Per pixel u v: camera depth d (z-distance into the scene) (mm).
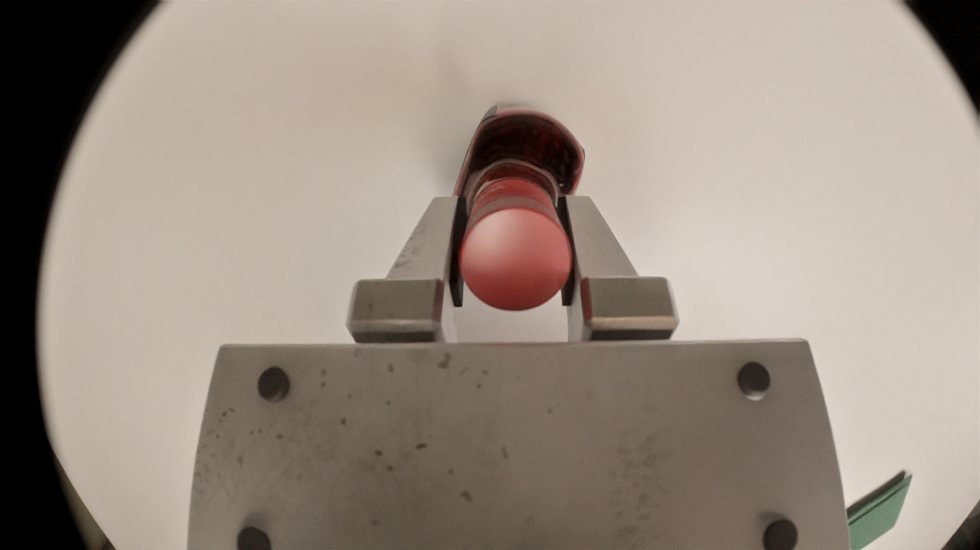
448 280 96
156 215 228
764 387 66
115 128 189
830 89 212
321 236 250
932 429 380
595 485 60
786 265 272
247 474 57
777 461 62
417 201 245
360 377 67
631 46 207
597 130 230
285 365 67
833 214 254
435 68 209
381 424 63
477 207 88
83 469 363
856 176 240
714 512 58
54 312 250
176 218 232
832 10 183
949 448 411
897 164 234
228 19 174
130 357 281
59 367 281
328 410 64
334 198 240
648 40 205
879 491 415
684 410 66
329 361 68
